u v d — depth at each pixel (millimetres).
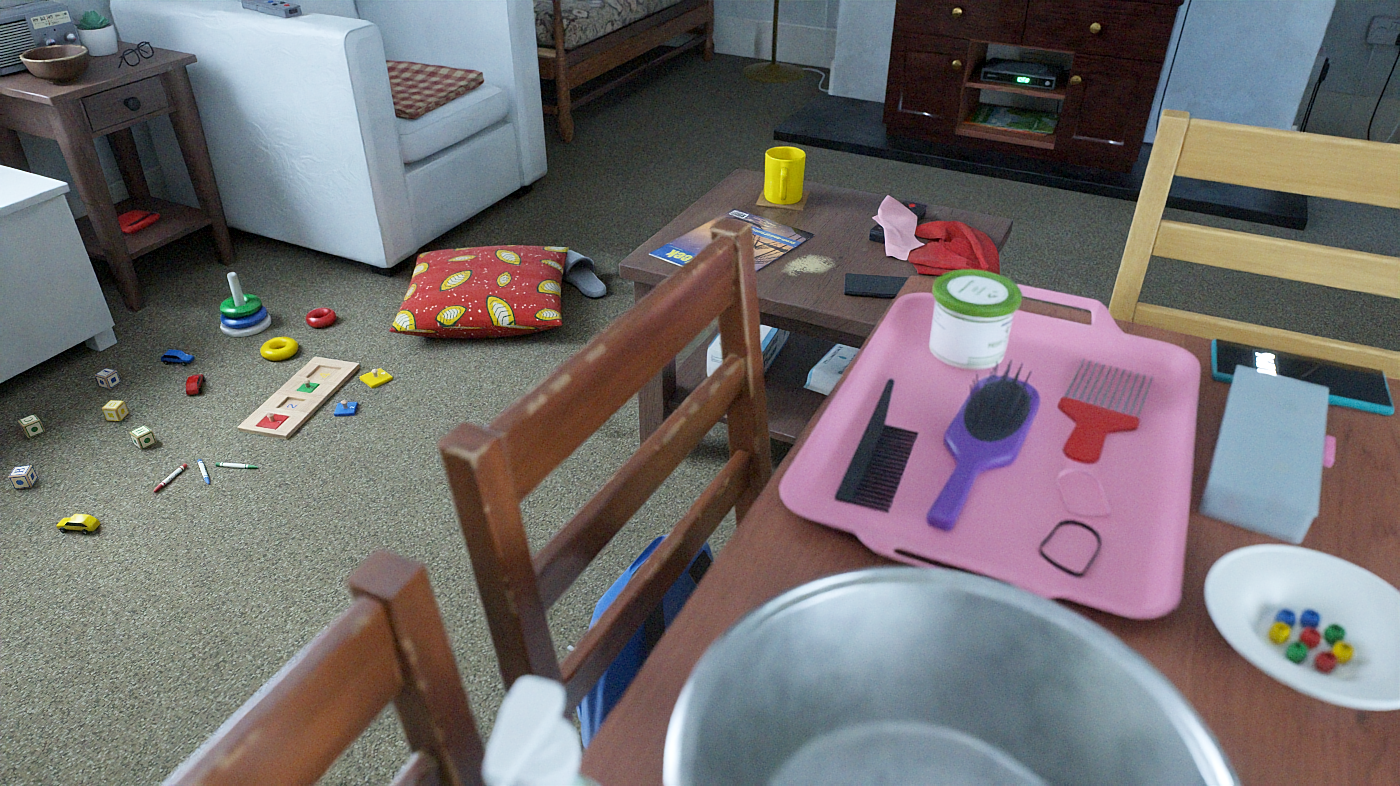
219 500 1935
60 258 2236
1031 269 2786
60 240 2226
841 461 832
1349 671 642
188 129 2548
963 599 582
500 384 2283
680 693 636
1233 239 1166
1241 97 3343
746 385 947
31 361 2237
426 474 2006
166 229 2627
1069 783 562
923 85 3401
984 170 3361
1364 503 797
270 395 2241
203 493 1953
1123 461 834
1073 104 3213
